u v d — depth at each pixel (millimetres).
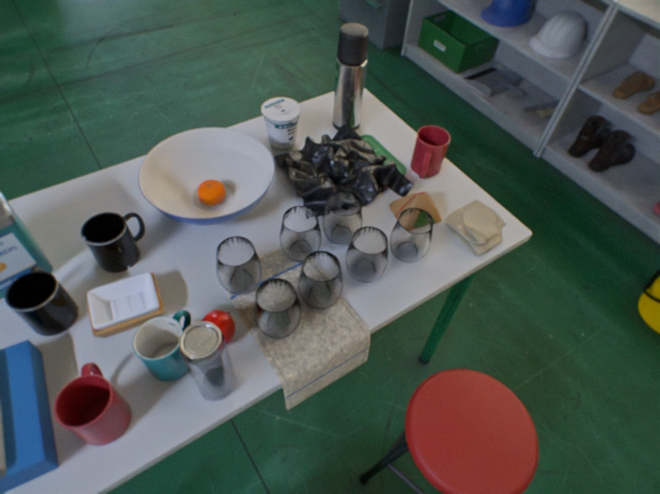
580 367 1657
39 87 2514
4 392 725
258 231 1014
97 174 1097
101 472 707
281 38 2966
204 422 759
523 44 2215
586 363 1668
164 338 816
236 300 899
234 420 1483
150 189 988
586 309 1810
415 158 1127
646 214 2025
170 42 2867
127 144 2269
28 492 686
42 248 957
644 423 1545
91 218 890
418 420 1067
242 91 2590
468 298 1814
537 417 1538
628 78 1997
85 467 710
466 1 2469
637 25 1954
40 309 774
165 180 1036
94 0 3140
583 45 2235
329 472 1403
